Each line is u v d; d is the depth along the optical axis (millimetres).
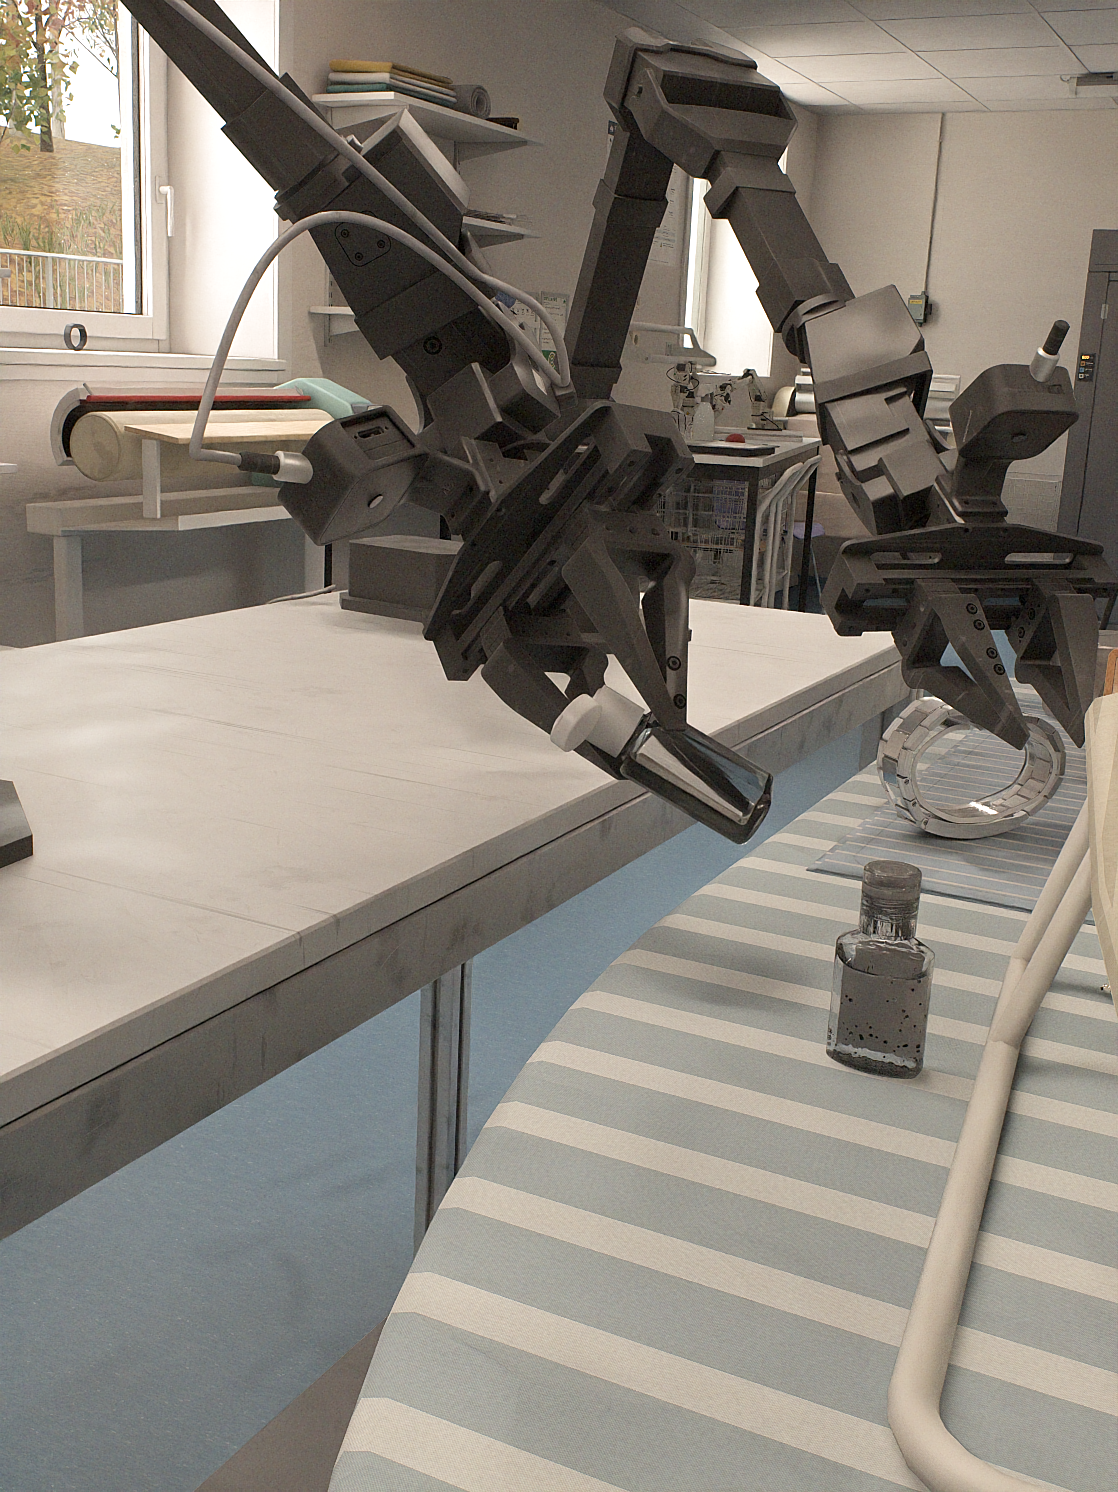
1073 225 7574
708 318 7994
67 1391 1746
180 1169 2224
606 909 3361
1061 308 7669
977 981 645
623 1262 431
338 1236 2076
